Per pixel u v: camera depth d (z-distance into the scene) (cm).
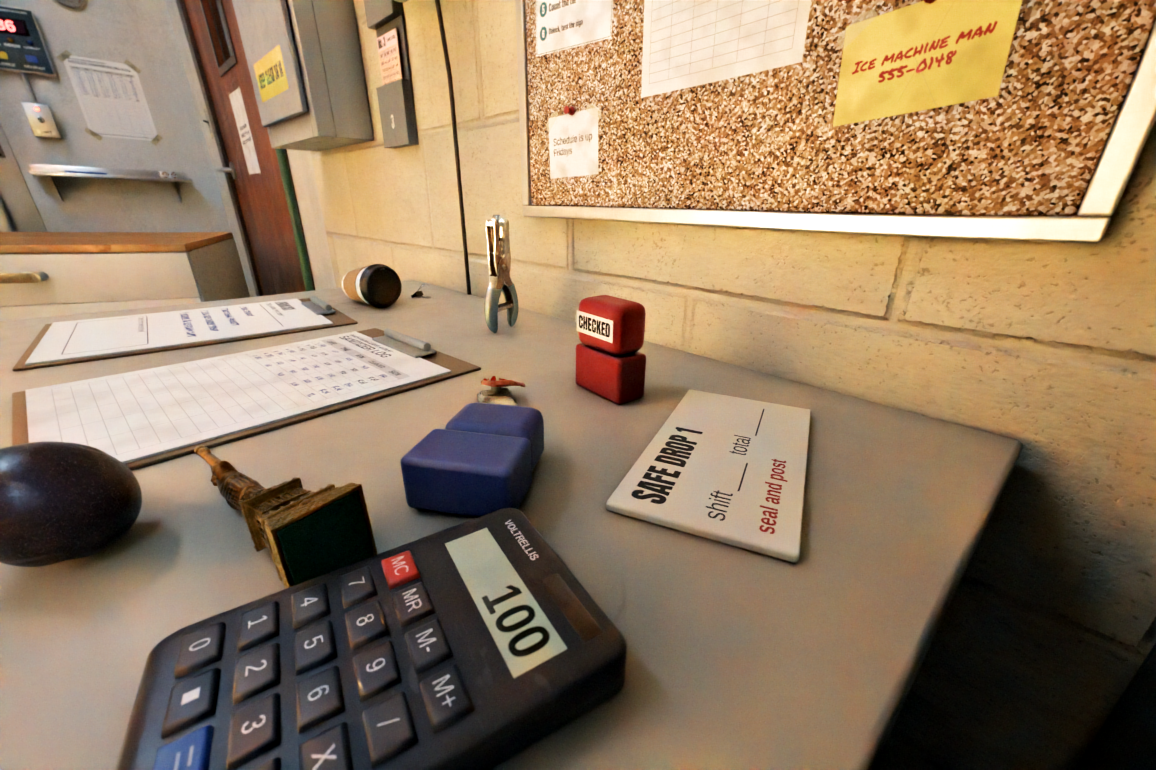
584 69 55.0
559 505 27.2
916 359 39.7
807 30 38.2
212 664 16.4
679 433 34.2
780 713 16.3
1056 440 34.8
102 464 22.4
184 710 14.8
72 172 199.0
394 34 82.5
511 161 70.7
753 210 45.0
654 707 16.4
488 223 56.7
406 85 84.1
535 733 15.0
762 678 17.5
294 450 32.9
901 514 26.7
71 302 130.1
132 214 221.1
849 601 20.8
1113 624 35.4
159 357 51.6
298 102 93.2
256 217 198.6
